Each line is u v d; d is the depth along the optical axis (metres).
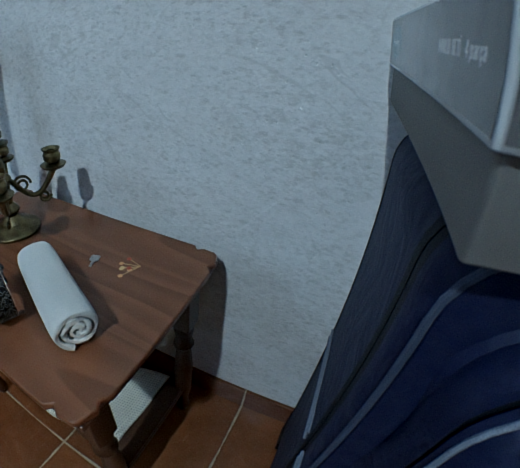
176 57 0.457
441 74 0.114
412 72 0.179
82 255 0.519
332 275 0.466
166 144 0.532
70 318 0.327
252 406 0.703
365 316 0.253
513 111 0.057
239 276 0.566
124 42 0.491
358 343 0.239
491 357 0.097
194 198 0.547
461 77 0.089
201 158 0.508
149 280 0.464
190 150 0.512
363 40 0.320
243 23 0.386
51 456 0.592
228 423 0.682
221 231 0.546
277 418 0.675
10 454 0.581
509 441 0.066
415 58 0.170
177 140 0.517
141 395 0.636
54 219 0.624
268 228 0.495
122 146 0.585
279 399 0.655
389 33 0.300
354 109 0.359
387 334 0.170
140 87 0.511
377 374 0.161
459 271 0.113
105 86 0.548
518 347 0.089
